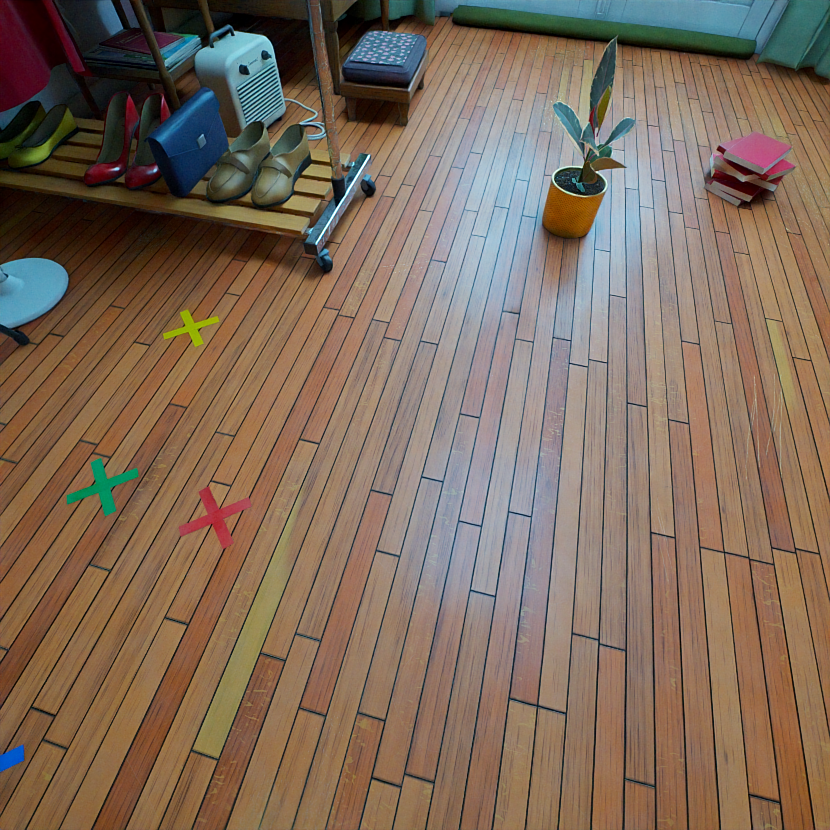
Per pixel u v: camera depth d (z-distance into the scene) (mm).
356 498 767
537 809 548
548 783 562
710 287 1069
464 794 557
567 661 638
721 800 553
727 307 1033
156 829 531
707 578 702
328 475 790
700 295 1054
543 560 715
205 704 602
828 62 1666
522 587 694
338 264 1094
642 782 563
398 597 682
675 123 1520
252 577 694
